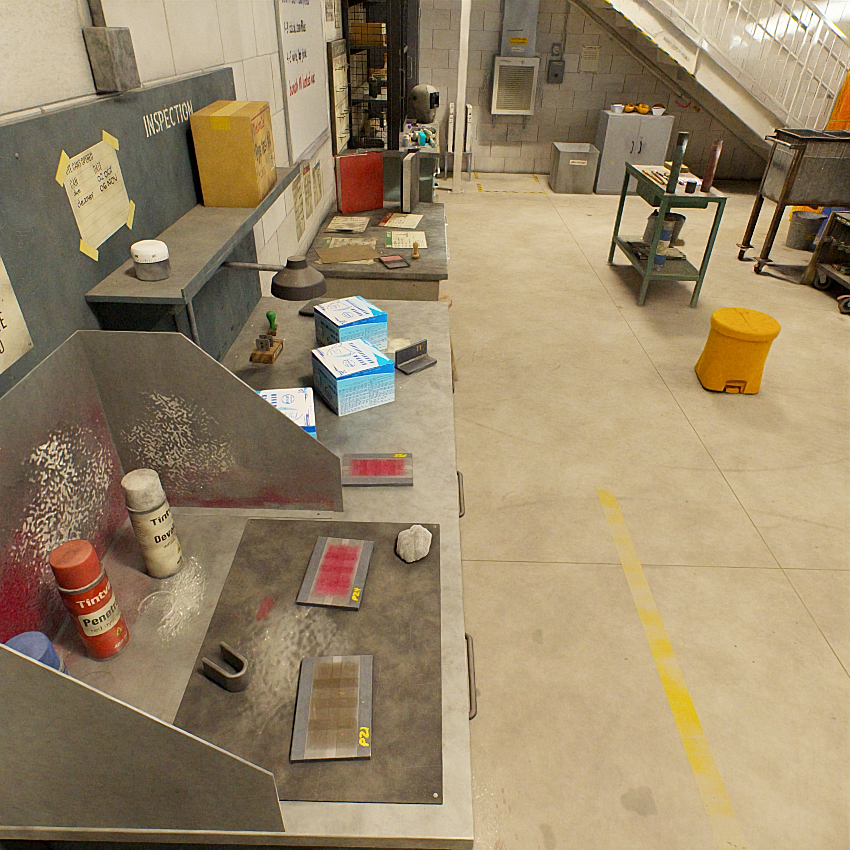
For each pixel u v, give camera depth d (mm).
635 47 7419
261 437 1161
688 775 1717
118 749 663
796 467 2933
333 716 883
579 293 4726
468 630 2103
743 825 1614
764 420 3275
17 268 885
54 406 977
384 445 1465
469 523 2547
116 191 1155
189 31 1548
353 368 1534
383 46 4189
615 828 1599
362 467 1375
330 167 3798
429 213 3711
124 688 926
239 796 719
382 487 1335
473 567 2344
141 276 1112
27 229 904
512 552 2416
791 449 3057
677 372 3699
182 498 1248
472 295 4633
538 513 2610
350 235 3301
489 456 2940
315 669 945
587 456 2961
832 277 4681
